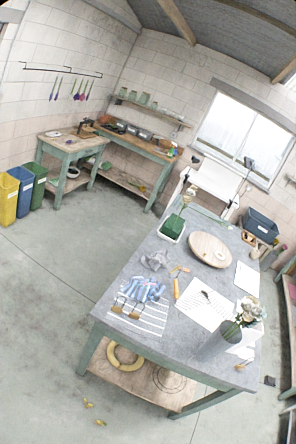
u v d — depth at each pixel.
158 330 1.006
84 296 2.046
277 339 2.456
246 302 0.789
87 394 1.343
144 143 3.303
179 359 0.917
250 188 3.363
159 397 1.324
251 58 2.382
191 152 3.483
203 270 1.487
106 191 3.668
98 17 1.899
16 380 1.185
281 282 3.579
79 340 1.683
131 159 3.853
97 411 1.260
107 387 1.449
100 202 3.358
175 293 1.200
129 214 3.403
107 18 2.030
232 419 1.465
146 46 2.903
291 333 2.298
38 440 0.896
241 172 3.391
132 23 2.498
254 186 3.366
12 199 2.135
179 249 1.568
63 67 2.085
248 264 1.766
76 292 2.043
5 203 2.060
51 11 1.324
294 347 2.118
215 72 2.807
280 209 3.356
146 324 1.011
